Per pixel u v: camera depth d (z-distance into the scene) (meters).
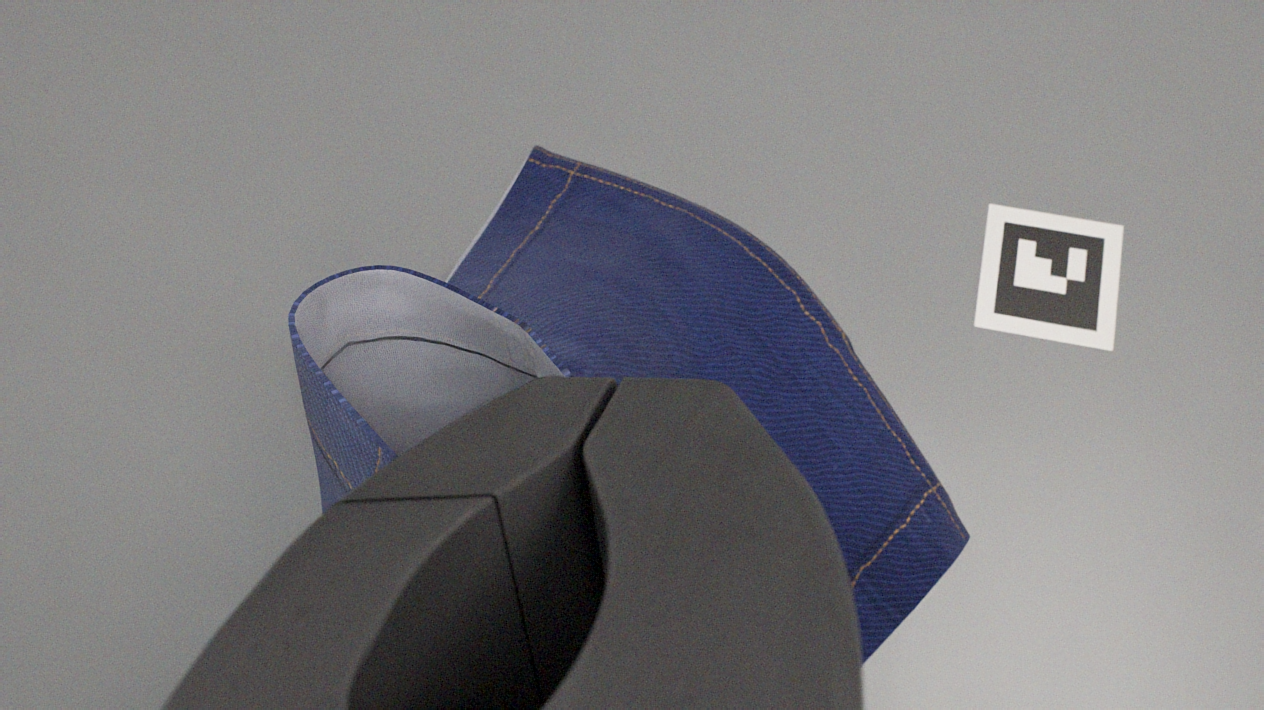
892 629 0.301
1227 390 0.323
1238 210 0.340
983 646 0.306
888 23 0.368
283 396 0.340
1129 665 0.302
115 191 0.366
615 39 0.372
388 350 0.221
